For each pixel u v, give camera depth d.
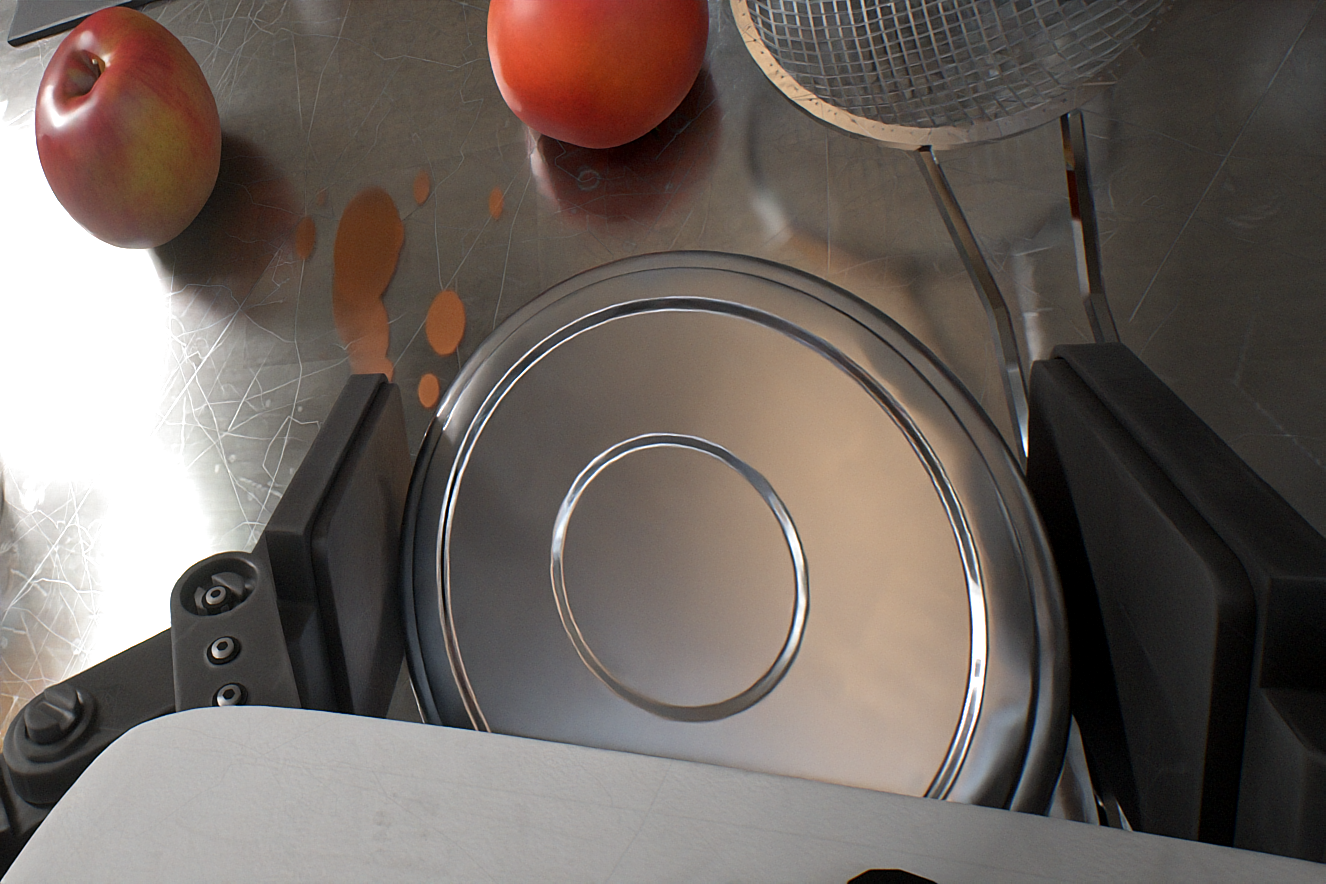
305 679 0.098
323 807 0.060
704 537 0.104
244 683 0.085
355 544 0.110
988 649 0.086
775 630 0.098
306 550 0.100
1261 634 0.065
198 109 0.292
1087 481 0.086
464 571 0.118
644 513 0.109
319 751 0.065
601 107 0.221
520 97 0.234
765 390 0.106
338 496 0.107
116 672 0.100
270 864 0.056
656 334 0.115
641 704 0.102
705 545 0.104
